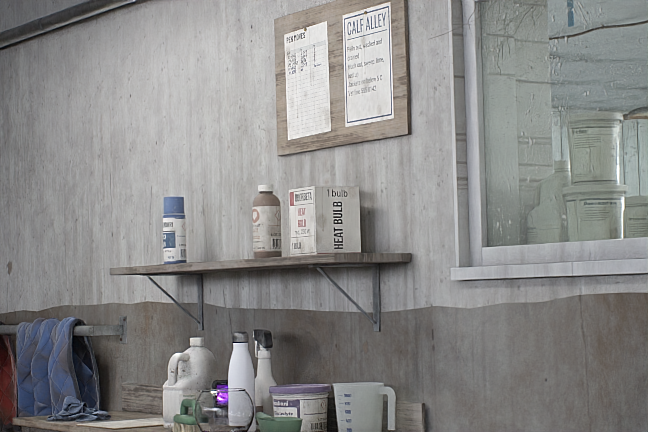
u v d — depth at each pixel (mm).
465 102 3763
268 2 4446
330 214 3931
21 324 5564
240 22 4573
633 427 3249
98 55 5349
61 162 5591
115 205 5234
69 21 5383
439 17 3799
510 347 3573
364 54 4036
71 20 5366
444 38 3783
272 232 4220
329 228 3927
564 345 3424
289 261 3918
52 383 5198
